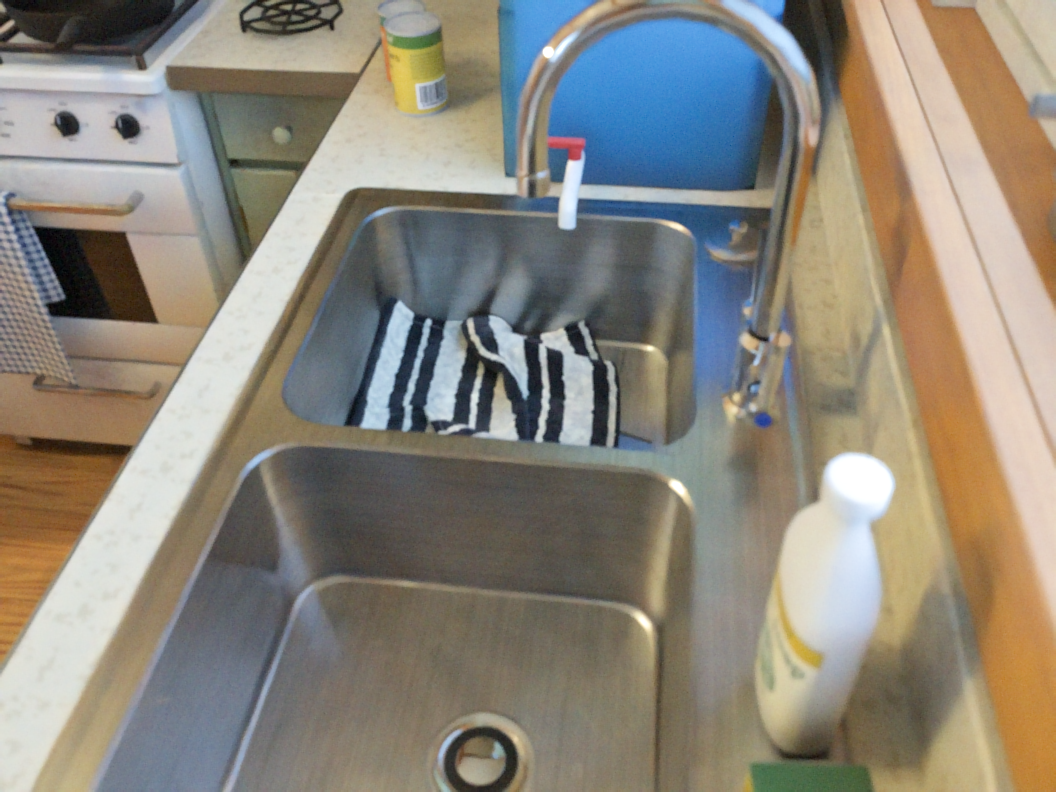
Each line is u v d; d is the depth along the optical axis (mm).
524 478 796
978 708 509
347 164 1159
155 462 794
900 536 664
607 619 868
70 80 1399
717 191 1094
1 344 1710
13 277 1587
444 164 1154
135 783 632
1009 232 623
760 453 783
